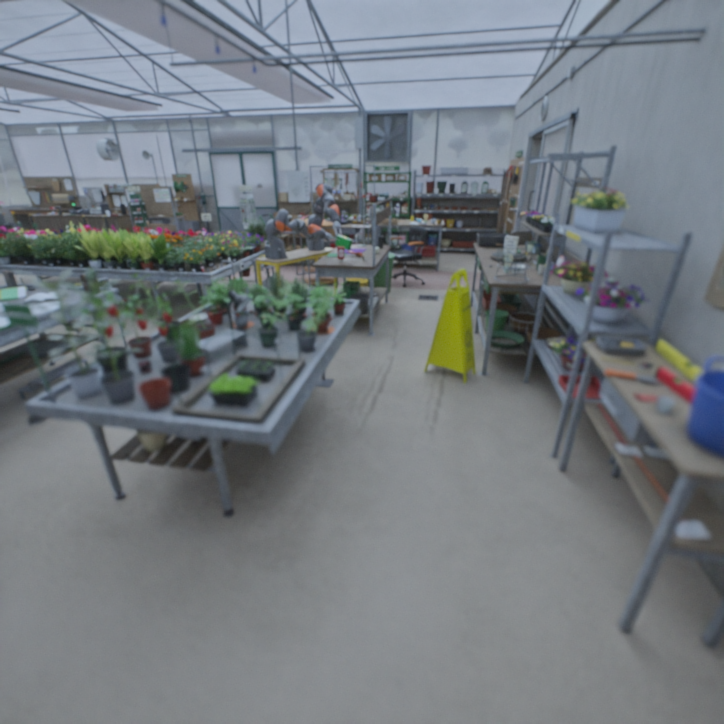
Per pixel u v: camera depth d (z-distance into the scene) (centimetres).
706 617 167.1
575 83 440.4
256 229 616.6
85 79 783.5
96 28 581.6
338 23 572.0
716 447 129.5
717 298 186.4
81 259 504.2
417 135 898.2
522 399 329.4
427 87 770.5
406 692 143.8
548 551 196.9
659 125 256.6
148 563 192.5
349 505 225.2
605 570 187.2
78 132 1045.0
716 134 201.1
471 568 188.7
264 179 989.3
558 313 437.8
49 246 508.6
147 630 164.1
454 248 928.2
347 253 497.1
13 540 205.3
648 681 146.3
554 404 321.9
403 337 456.6
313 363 220.2
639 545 199.7
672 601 173.5
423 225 735.4
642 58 287.1
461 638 160.3
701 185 209.8
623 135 308.6
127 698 142.7
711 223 199.7
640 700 141.1
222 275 493.7
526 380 353.8
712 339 192.6
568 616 168.0
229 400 184.8
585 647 156.9
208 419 175.0
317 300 267.2
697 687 144.5
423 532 207.9
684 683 145.6
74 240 510.5
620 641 158.8
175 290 651.5
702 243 205.4
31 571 189.0
